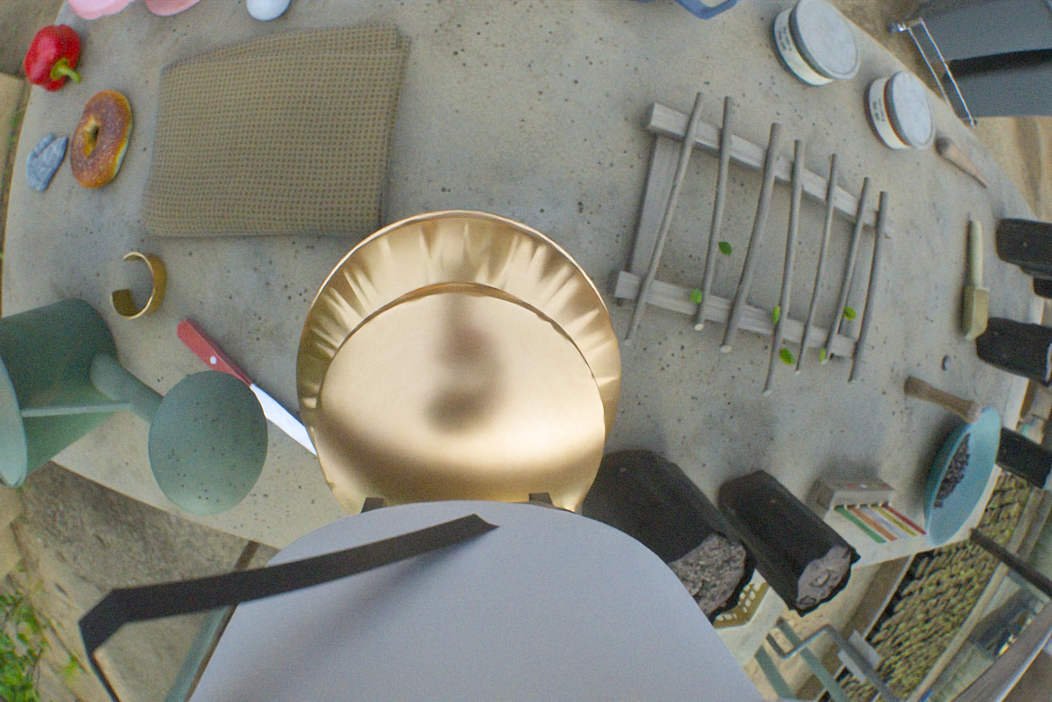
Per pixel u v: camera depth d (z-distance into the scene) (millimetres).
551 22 358
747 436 478
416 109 363
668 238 417
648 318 431
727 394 462
